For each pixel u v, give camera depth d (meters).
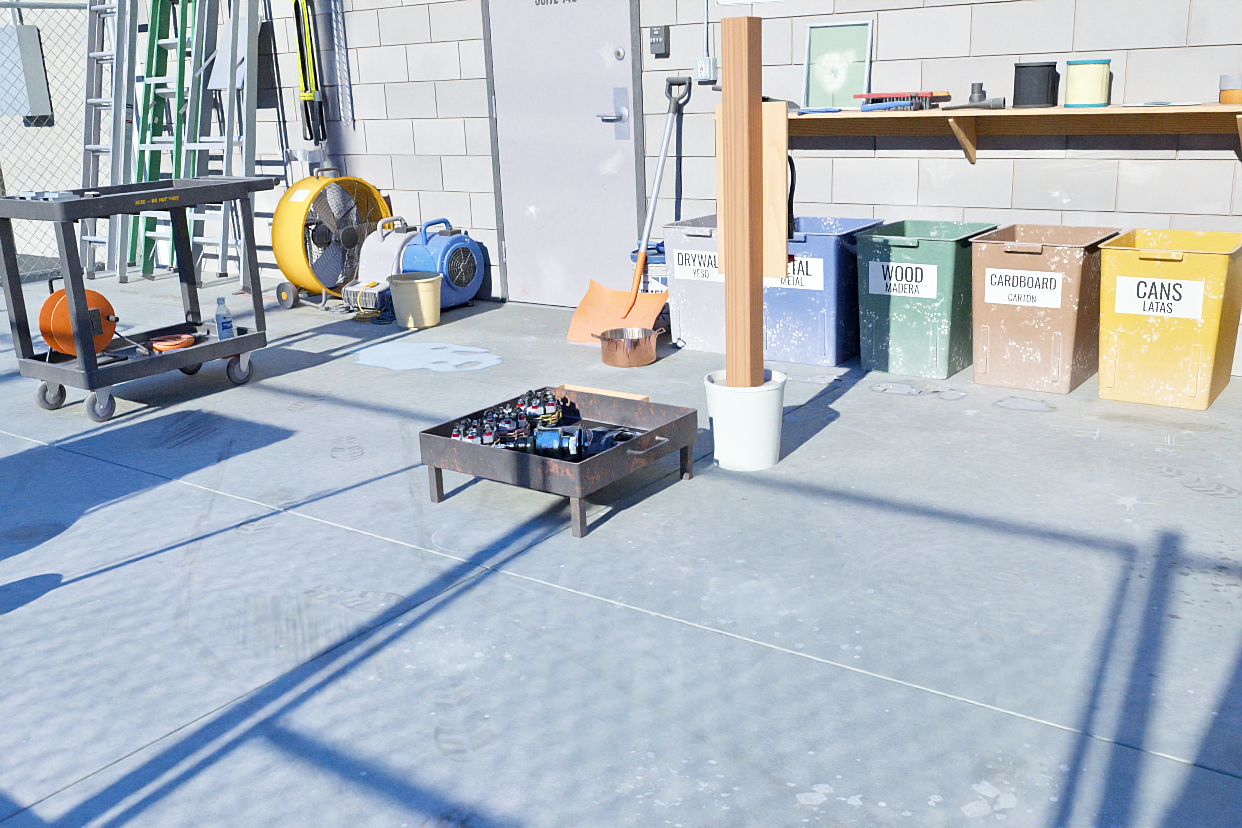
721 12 5.358
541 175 6.204
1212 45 4.243
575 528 3.164
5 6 7.523
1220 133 4.272
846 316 4.879
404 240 6.517
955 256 4.442
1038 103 4.467
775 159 3.462
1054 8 4.518
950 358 4.592
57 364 4.733
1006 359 4.417
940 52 4.817
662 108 5.671
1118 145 4.505
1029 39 4.600
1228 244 4.301
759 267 3.557
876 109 4.771
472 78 6.331
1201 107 4.030
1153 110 4.121
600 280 6.147
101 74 7.939
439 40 6.403
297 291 6.654
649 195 5.843
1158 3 4.304
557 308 6.353
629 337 5.195
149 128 8.178
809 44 5.127
